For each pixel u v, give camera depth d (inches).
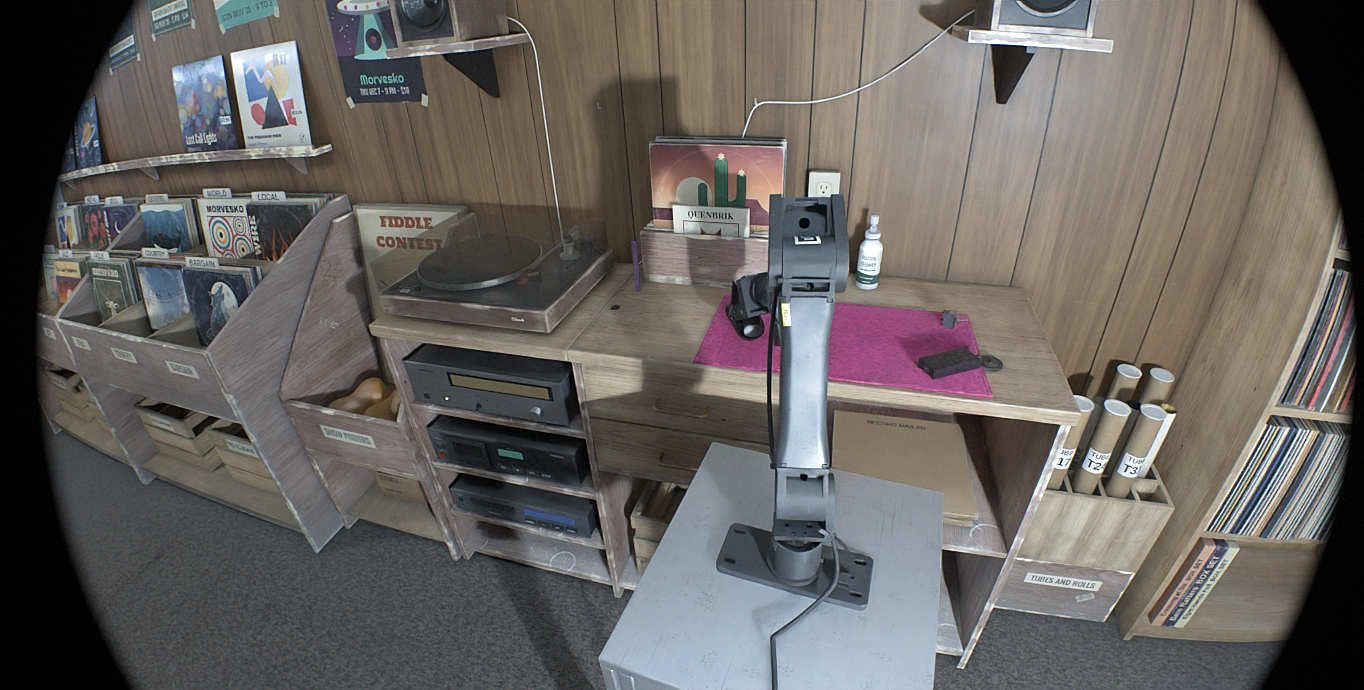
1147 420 45.54
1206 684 49.17
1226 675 49.36
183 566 66.68
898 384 40.08
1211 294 47.69
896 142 49.39
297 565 67.77
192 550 69.08
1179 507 49.40
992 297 51.20
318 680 54.88
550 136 57.85
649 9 49.05
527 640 59.59
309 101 63.24
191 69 64.97
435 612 62.50
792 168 53.05
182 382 58.26
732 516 30.80
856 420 59.25
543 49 53.33
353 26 56.85
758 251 51.85
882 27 44.99
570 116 56.18
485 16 48.14
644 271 56.19
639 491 66.34
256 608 62.06
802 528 26.19
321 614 61.84
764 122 51.58
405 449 59.40
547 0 50.80
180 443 76.29
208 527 72.74
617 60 52.13
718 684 23.03
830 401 64.27
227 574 66.08
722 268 53.72
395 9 45.50
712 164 50.84
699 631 25.15
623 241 61.91
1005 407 38.00
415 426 57.76
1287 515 42.46
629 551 65.22
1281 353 37.42
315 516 68.89
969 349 43.61
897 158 50.06
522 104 56.82
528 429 57.48
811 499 24.89
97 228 82.61
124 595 61.50
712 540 29.48
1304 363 36.54
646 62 51.55
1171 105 41.39
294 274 62.85
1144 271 48.65
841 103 48.98
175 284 63.26
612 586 65.27
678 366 43.74
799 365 24.75
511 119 57.99
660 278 56.11
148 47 65.30
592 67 53.07
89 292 68.50
